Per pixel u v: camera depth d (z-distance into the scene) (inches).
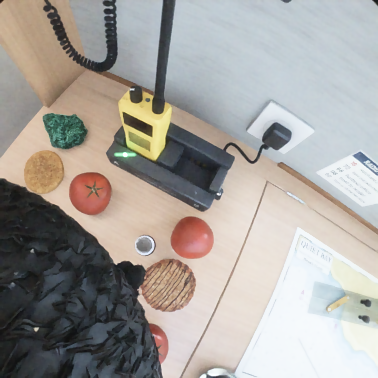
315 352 11.81
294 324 12.13
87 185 10.13
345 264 14.11
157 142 9.97
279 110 10.46
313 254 13.77
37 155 11.71
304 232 14.09
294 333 11.96
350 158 10.81
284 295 12.57
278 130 10.94
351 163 11.08
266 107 10.79
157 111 8.13
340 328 12.61
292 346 11.68
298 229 14.06
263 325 11.79
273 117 11.13
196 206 12.44
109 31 7.84
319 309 12.73
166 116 8.51
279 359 11.30
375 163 10.00
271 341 11.57
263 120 11.73
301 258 13.51
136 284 4.42
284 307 12.34
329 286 13.35
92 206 10.19
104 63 9.86
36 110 32.05
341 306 13.10
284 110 10.35
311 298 12.85
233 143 14.64
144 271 4.68
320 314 12.64
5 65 22.36
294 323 12.15
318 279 13.33
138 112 8.20
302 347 11.77
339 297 13.27
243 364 10.88
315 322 12.41
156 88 6.96
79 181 9.98
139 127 9.09
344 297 13.09
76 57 9.65
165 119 8.51
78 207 10.11
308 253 13.72
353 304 13.33
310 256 13.68
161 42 5.04
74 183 9.93
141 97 8.12
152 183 12.41
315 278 13.31
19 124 29.86
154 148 10.64
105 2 6.57
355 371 11.90
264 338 11.56
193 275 11.91
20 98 27.35
